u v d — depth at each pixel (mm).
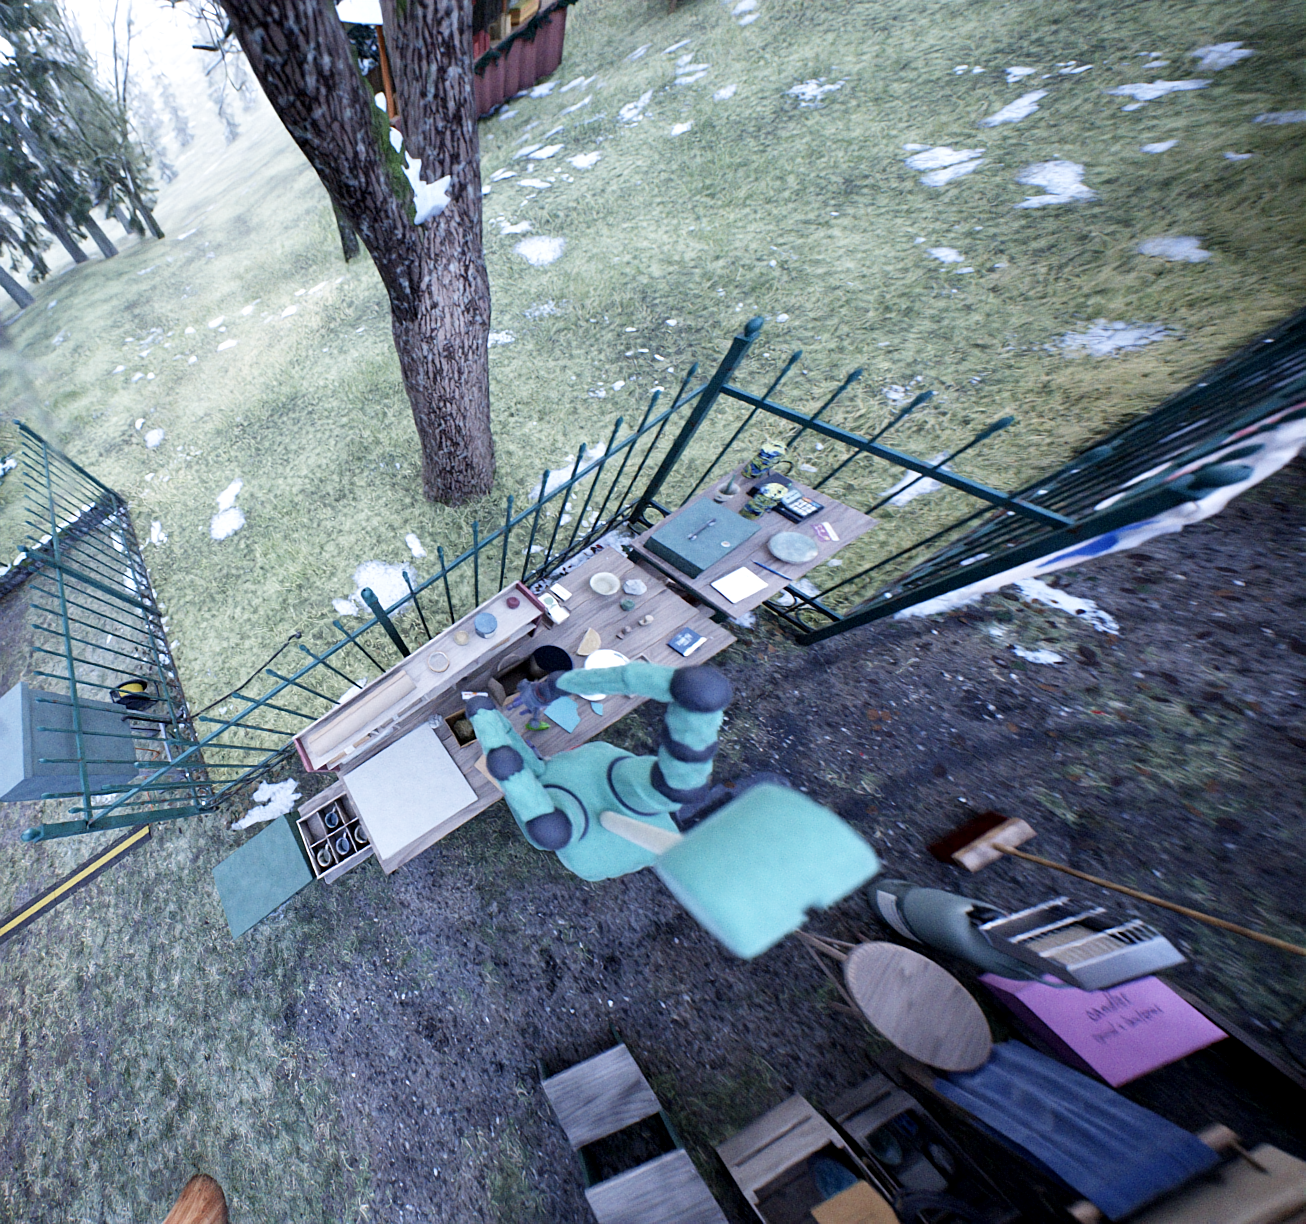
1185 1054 1312
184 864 2764
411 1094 1902
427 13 1308
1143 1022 1286
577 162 4701
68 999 2657
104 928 2777
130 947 2651
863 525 1497
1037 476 2045
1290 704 1518
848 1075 1514
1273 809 1441
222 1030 2276
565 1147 1676
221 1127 2097
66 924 2888
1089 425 2046
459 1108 1829
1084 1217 911
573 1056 1775
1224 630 1646
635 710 2236
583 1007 1827
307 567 3389
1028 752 1690
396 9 1481
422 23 1328
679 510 1754
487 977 1983
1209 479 921
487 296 1976
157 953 2582
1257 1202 846
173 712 3071
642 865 1087
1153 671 1665
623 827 940
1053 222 2548
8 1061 2622
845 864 439
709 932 1789
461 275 1815
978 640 1882
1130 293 2245
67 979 2716
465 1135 1788
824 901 442
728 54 4456
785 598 2208
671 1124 1533
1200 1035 1246
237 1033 2248
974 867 1552
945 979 1277
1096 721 1662
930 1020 1256
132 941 2671
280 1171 1948
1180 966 1378
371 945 2203
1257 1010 1302
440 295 1861
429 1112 1857
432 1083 1893
